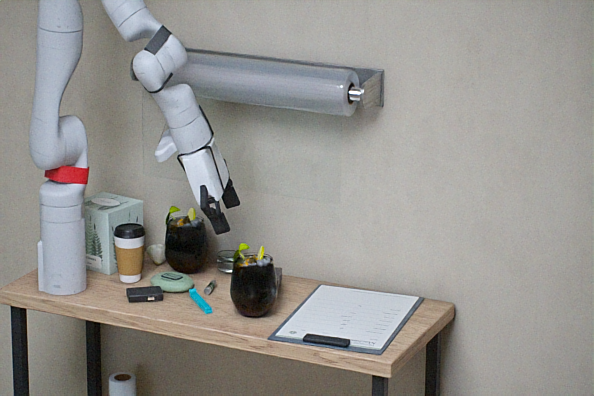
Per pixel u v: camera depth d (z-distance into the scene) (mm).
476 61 3355
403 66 3424
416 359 3560
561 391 3435
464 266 3465
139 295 3464
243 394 3765
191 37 3620
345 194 3545
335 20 3466
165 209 3745
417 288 3522
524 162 3359
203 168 3349
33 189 3886
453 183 3435
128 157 3756
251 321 3372
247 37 3562
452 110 3400
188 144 3339
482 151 3392
